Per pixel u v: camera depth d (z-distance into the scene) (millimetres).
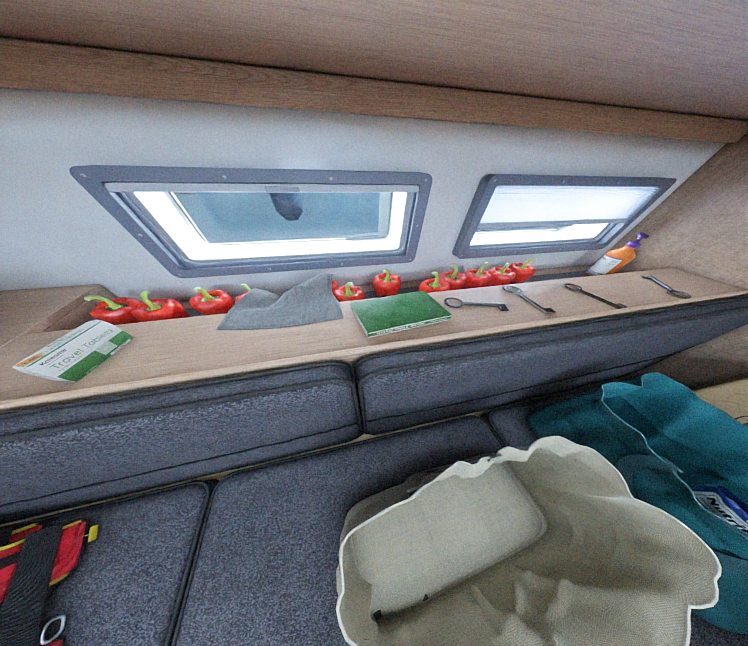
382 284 565
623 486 289
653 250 730
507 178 483
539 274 804
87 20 203
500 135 437
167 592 365
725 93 336
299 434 421
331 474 502
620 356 515
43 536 375
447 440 572
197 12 184
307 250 613
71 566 372
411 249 589
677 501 334
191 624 340
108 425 247
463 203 543
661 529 270
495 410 655
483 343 369
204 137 347
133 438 266
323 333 388
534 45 217
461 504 464
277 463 528
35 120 297
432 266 705
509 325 406
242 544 407
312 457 535
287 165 401
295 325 402
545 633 237
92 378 299
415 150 426
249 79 299
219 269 512
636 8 160
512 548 414
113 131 321
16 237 400
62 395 266
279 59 273
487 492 482
